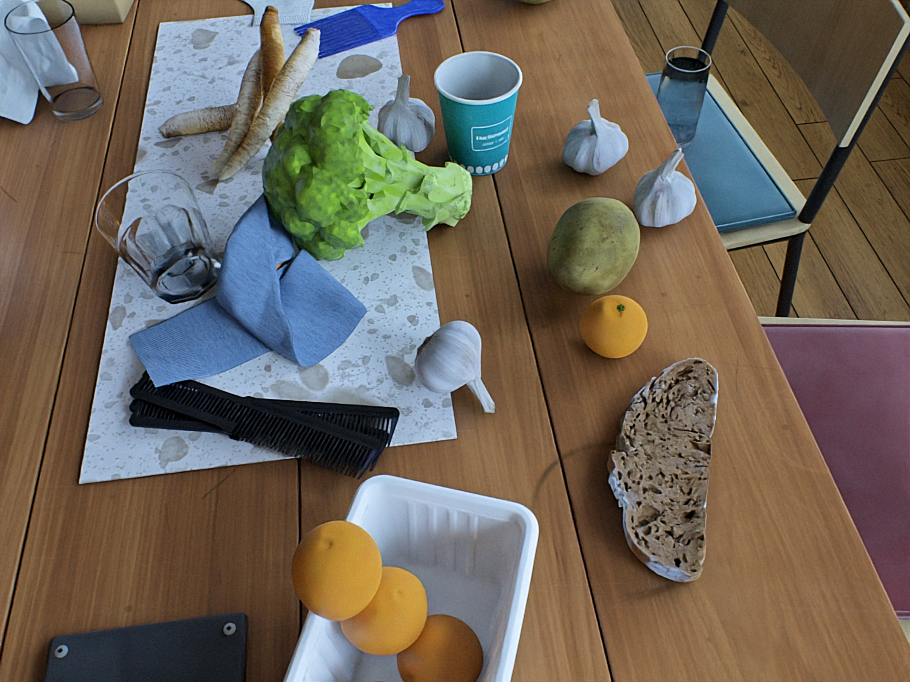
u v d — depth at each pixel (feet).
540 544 1.886
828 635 1.745
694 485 1.920
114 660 1.715
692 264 2.420
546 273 2.410
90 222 2.589
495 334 2.272
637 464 1.956
